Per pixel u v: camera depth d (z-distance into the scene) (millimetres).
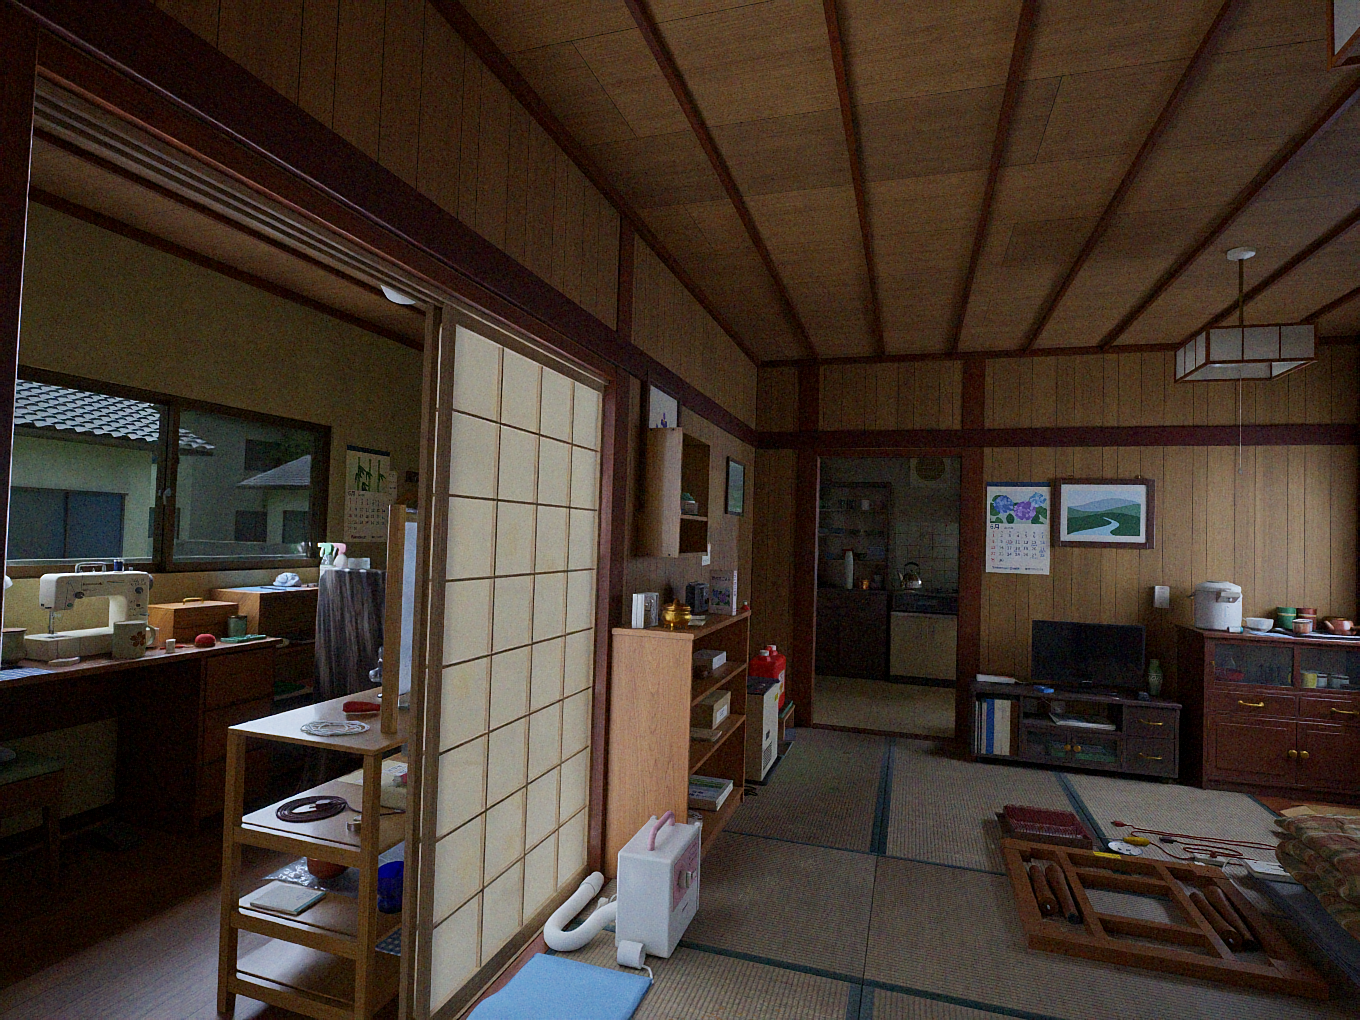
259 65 1152
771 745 3767
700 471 3142
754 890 2462
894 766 3875
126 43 935
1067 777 3768
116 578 2633
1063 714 4031
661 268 2990
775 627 4731
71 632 2571
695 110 1979
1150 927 2216
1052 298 3408
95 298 2783
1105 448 4175
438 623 1677
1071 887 2467
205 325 3224
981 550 4354
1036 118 1974
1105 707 4128
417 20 1512
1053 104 1908
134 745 2825
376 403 4270
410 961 1657
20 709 2522
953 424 4437
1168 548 4059
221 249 3108
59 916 2146
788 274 3212
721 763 3312
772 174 2331
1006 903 2419
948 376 4456
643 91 1912
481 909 1877
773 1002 1866
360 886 1640
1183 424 4058
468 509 1809
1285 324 2593
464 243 1653
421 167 1537
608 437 2549
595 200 2368
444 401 1689
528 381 2076
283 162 1177
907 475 6633
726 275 3249
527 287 1925
